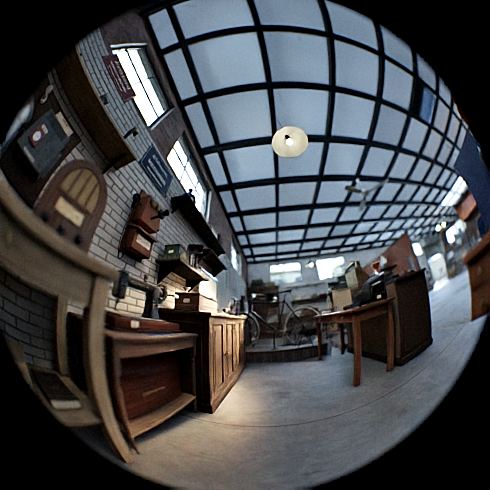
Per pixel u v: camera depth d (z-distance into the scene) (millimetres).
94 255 685
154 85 1217
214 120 2075
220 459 187
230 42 901
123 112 778
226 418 593
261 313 5718
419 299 814
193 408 669
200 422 513
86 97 308
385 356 869
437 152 1341
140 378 465
